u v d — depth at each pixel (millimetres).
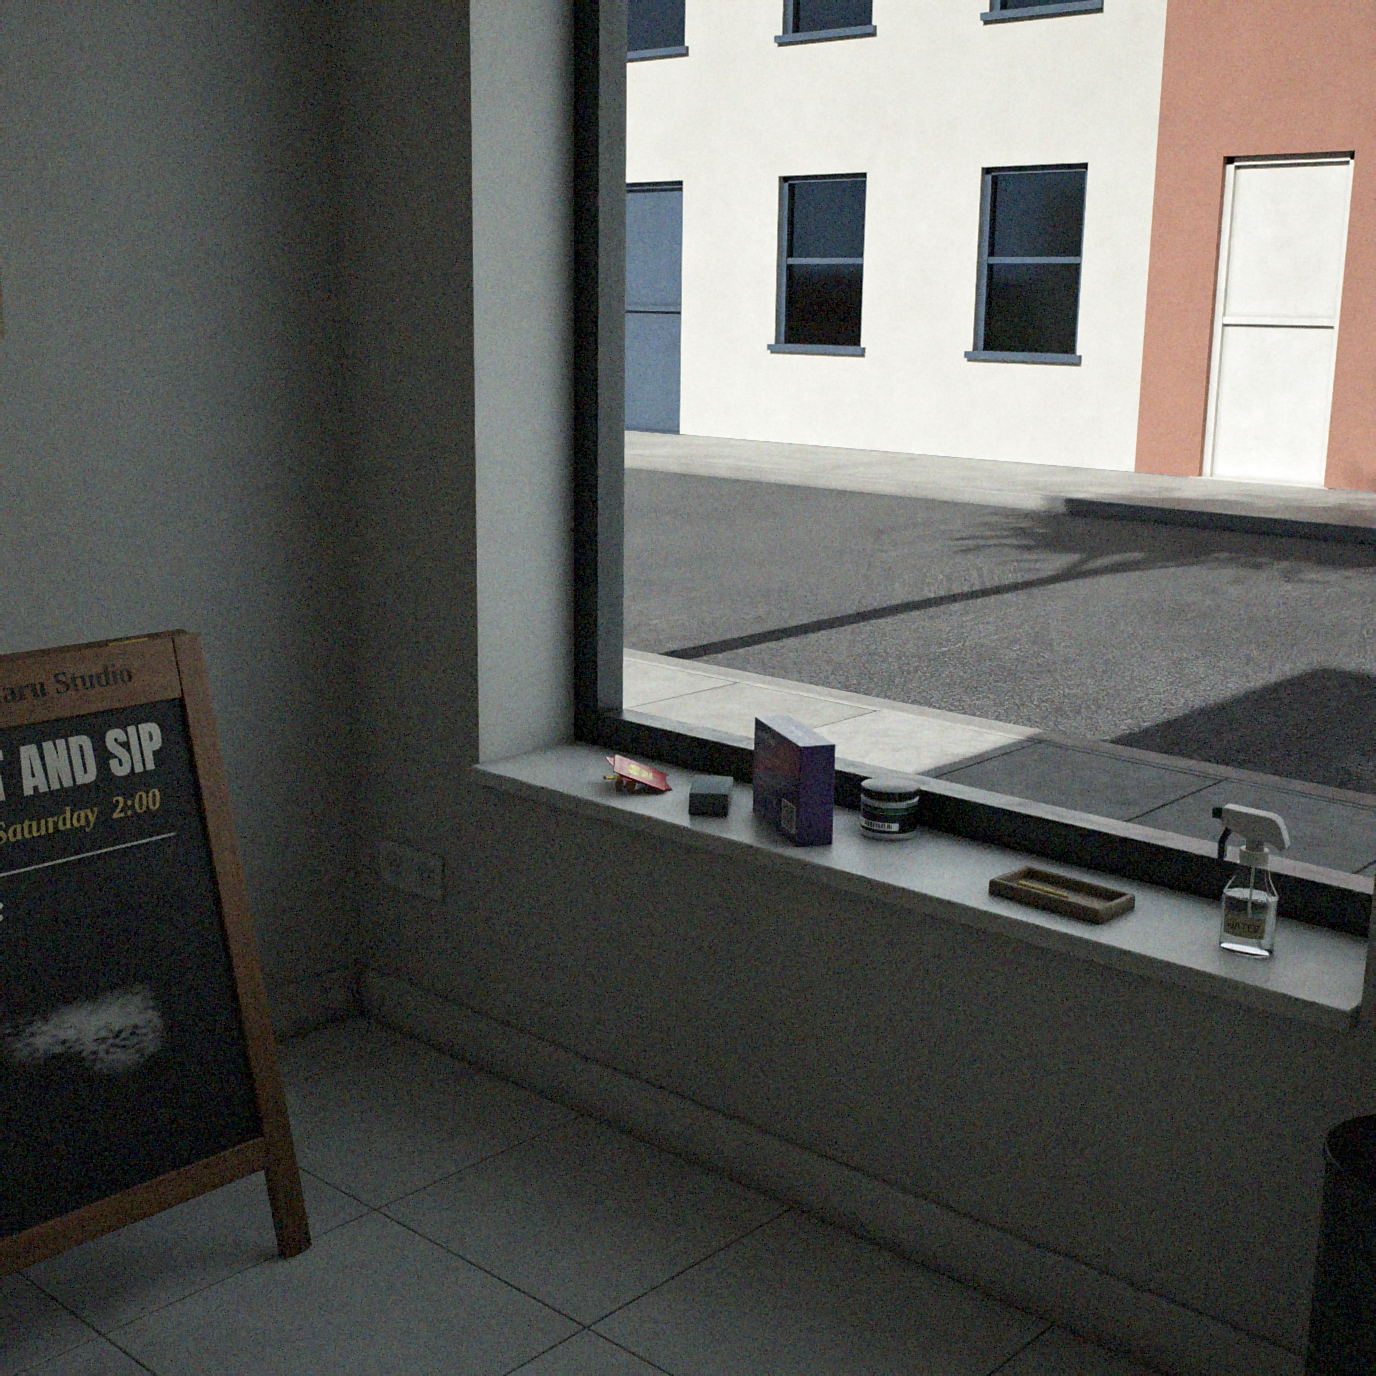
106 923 2315
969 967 2351
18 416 2640
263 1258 2468
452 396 2873
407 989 3187
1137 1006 2187
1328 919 2234
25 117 2575
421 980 3176
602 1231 2551
